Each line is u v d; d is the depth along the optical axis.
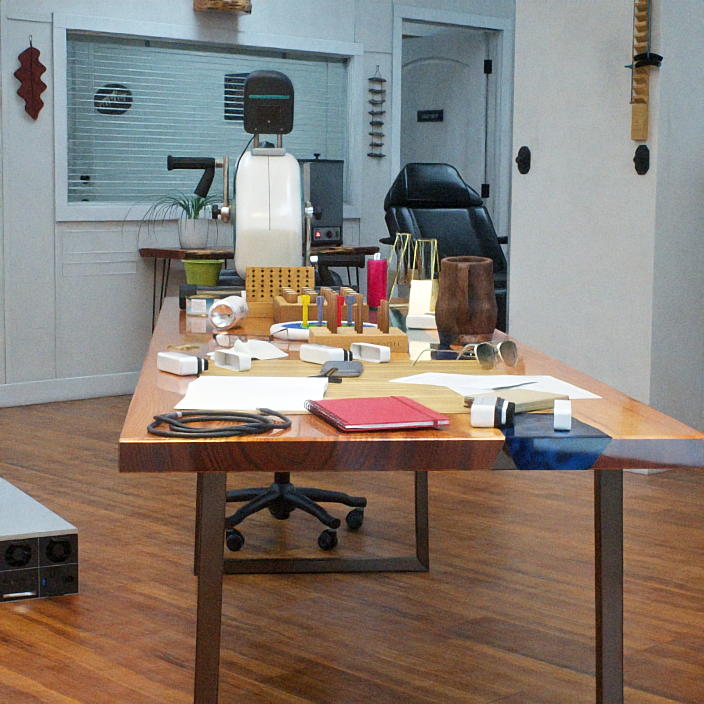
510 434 2.022
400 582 4.171
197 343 3.113
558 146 5.979
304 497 4.628
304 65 9.347
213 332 3.344
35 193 7.313
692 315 5.910
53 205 7.390
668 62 5.652
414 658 3.505
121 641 3.609
